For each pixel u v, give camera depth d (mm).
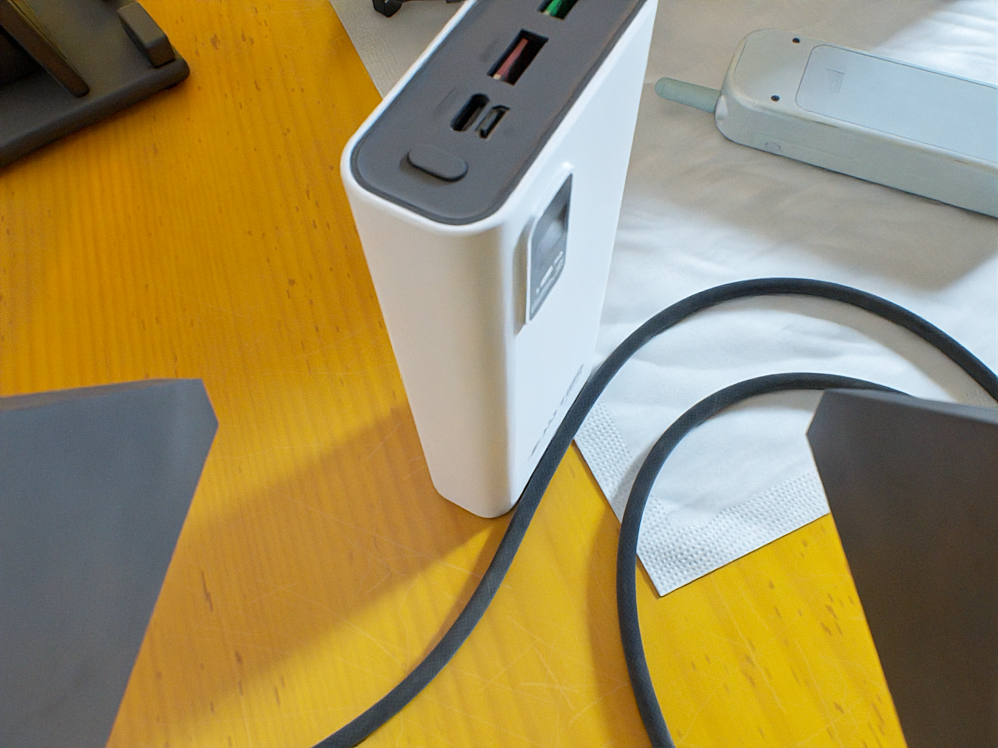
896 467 90
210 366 275
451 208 120
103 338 280
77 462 79
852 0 363
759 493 253
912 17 358
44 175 314
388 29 353
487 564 243
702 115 330
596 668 229
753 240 300
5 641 68
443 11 359
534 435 225
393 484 255
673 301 287
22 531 71
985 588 73
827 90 303
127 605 90
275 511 251
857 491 100
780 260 296
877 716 224
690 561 243
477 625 235
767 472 257
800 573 242
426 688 227
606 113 143
